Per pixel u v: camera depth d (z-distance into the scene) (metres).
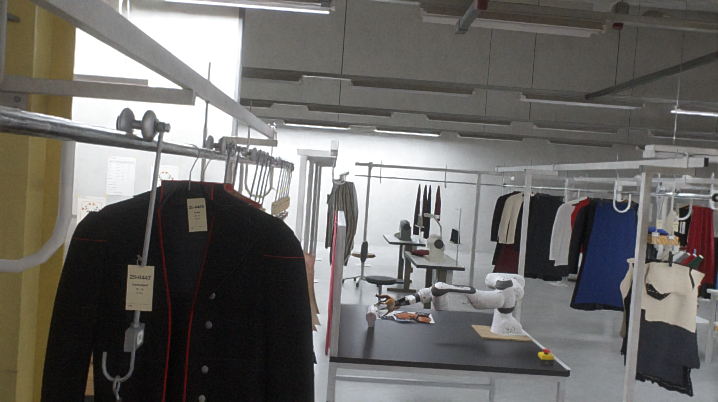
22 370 2.073
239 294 1.334
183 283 1.407
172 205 1.371
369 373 5.537
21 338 2.050
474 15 3.974
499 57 16.094
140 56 1.335
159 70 1.498
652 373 4.610
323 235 16.118
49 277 2.146
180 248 1.406
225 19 4.812
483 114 16.135
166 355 1.352
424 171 16.140
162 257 1.345
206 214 1.394
